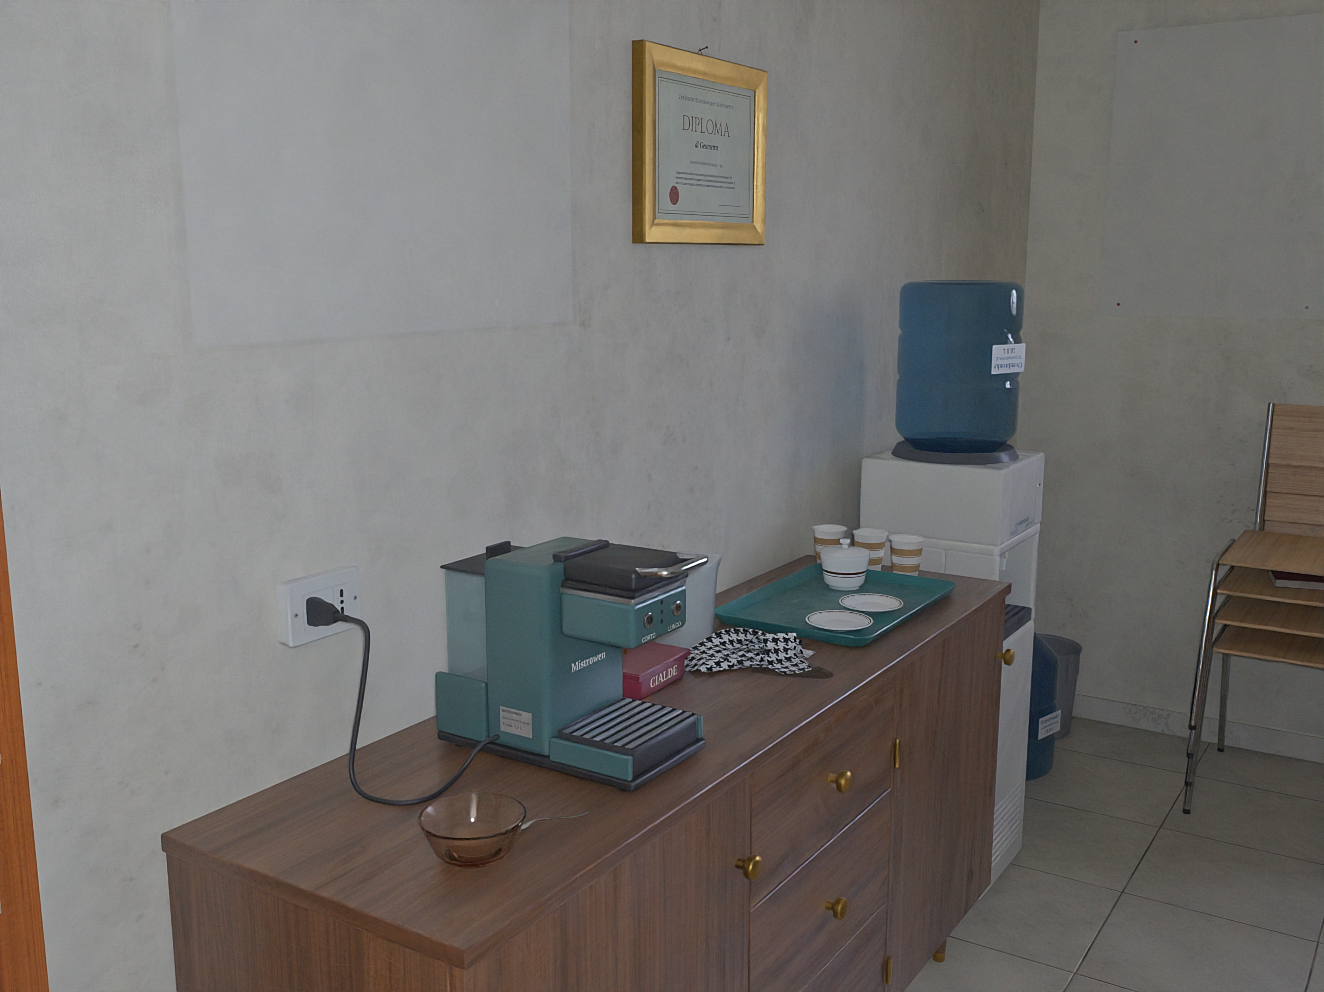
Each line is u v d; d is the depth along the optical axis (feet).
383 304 5.397
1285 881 9.703
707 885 5.163
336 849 4.497
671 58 6.896
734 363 7.984
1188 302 12.002
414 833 4.622
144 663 4.584
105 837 4.520
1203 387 12.046
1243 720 12.316
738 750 5.399
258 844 4.536
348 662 5.435
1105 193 12.255
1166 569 12.489
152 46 4.364
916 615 7.436
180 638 4.703
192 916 4.624
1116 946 8.789
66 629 4.312
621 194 6.776
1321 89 11.144
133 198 4.361
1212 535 12.208
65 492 4.258
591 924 4.464
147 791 4.649
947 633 7.238
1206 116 11.673
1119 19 11.947
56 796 4.343
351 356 5.274
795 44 8.238
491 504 6.128
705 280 7.589
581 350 6.616
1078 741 12.517
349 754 5.358
